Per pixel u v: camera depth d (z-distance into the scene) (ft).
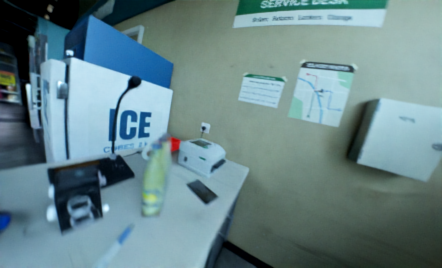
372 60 1.698
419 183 1.510
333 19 1.867
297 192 2.326
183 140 3.542
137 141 2.824
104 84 1.924
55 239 0.599
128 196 1.130
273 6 2.270
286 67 2.280
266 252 2.660
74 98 1.598
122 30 4.926
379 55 1.649
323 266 2.139
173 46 3.524
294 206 2.360
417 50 1.441
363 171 1.846
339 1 1.794
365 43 1.715
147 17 4.064
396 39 1.533
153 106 2.987
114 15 5.125
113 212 0.915
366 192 1.830
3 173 0.881
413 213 1.545
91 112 1.853
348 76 1.863
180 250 0.794
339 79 1.924
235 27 2.651
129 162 1.722
